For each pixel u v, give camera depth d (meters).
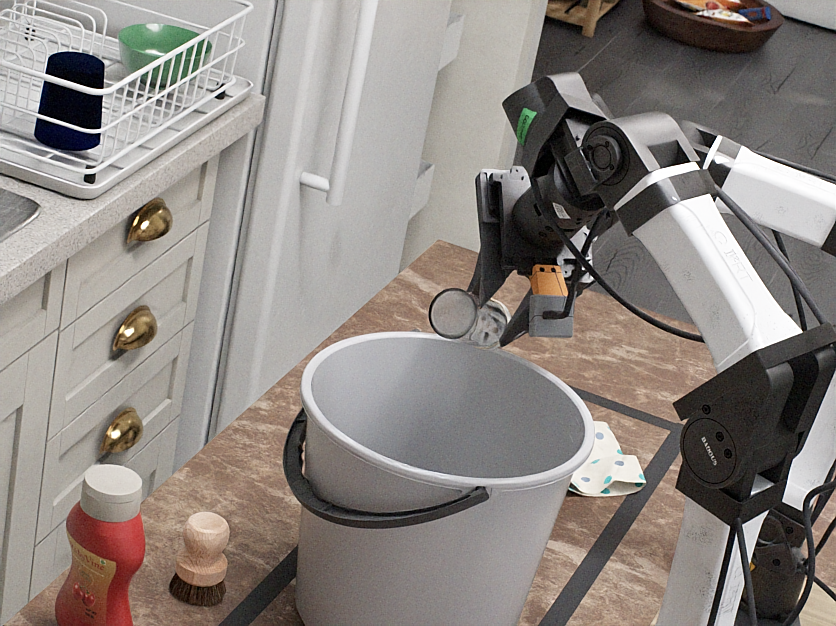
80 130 2.377
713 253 1.702
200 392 3.013
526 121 1.803
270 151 2.834
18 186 2.400
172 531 2.168
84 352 2.628
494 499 1.906
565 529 2.312
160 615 2.035
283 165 2.835
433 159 3.956
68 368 2.575
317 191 2.967
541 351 2.684
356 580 1.969
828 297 4.836
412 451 2.161
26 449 2.529
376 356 2.103
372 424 2.133
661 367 2.705
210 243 2.918
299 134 2.820
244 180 2.867
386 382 2.121
